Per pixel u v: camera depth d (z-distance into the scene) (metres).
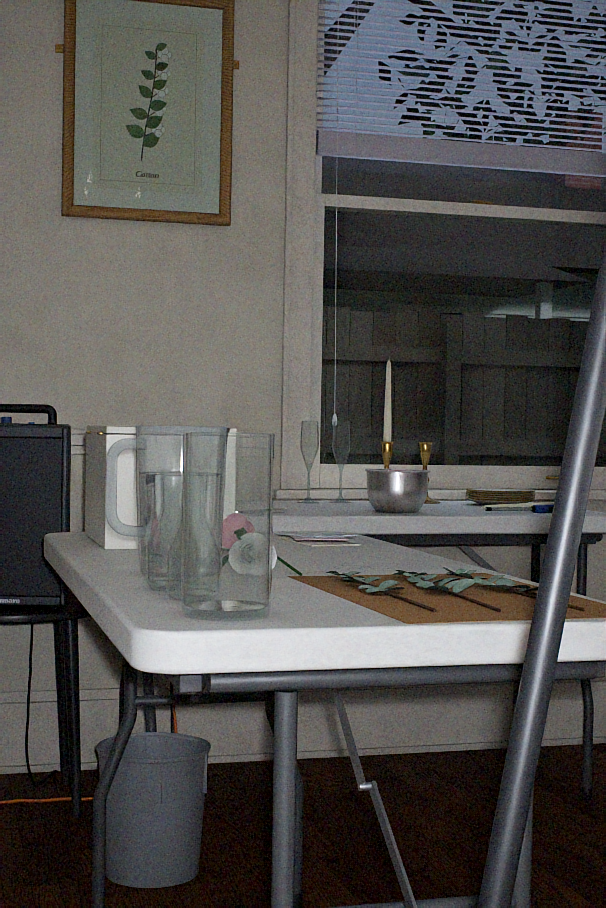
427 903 1.456
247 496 3.725
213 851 2.945
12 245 3.532
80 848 2.949
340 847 2.990
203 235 3.668
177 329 3.657
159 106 3.612
